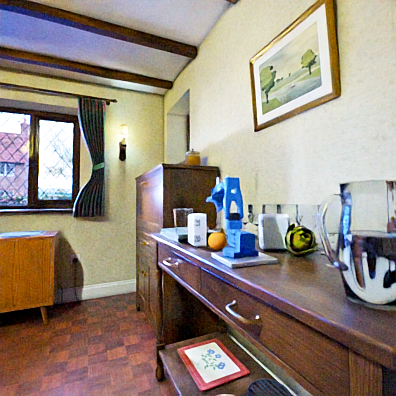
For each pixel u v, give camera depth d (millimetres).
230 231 815
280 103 1157
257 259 699
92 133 2496
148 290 1819
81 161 2548
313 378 422
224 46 1659
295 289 493
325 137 946
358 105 830
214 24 1785
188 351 1307
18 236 1944
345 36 874
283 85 1134
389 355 291
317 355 416
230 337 1455
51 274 1980
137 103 2826
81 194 2488
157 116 2920
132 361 1505
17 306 1875
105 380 1345
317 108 980
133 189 2760
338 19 899
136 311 2204
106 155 2656
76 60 2216
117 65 2308
